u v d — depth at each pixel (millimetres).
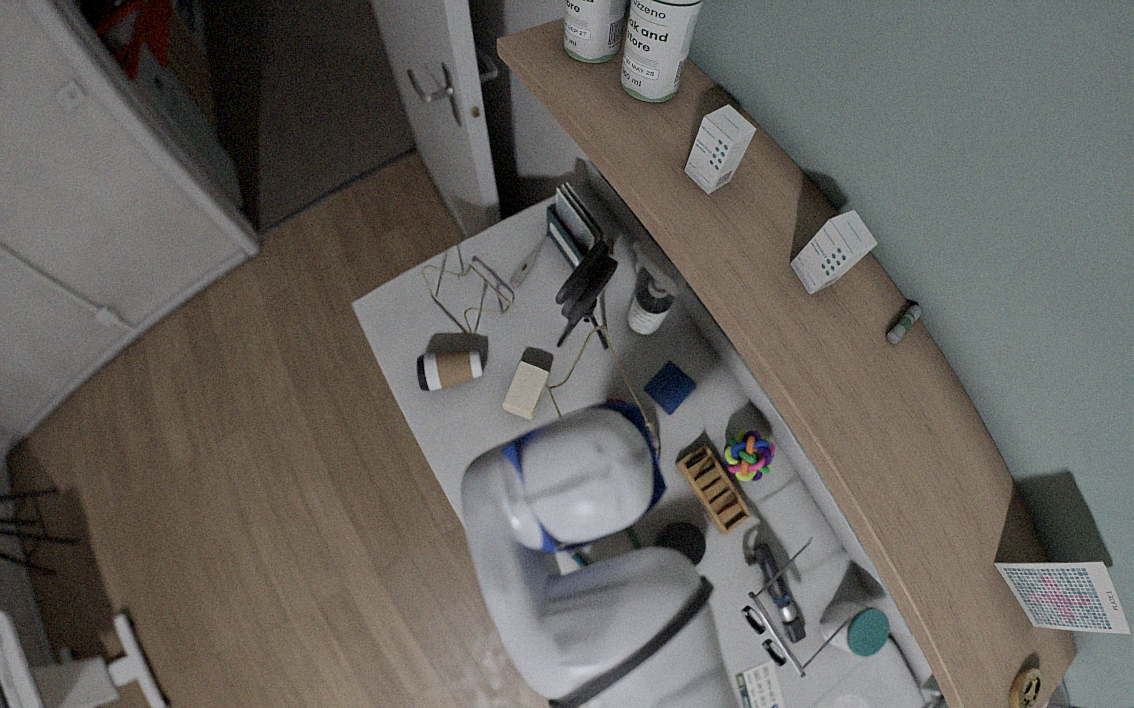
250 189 1964
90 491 1458
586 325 866
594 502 248
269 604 1406
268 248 1860
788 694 662
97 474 1487
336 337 1741
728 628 704
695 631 227
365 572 1474
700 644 225
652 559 253
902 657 695
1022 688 271
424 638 1413
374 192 1960
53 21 556
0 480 1328
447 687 1361
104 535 1405
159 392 1630
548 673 228
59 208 995
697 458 755
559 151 1056
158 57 1245
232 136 2083
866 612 621
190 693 1239
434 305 869
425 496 1571
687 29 387
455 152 1148
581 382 832
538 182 1307
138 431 1568
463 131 937
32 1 459
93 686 1002
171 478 1521
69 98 761
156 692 1165
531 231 925
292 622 1393
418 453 1617
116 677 1134
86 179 1014
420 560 1500
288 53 2309
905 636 682
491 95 1251
